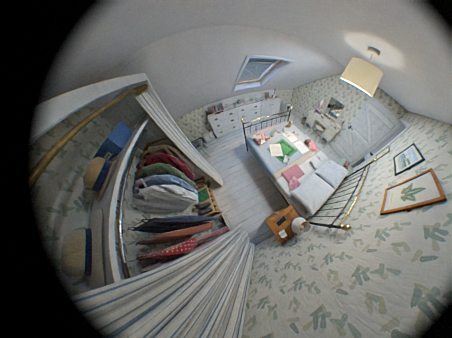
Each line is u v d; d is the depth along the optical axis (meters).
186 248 0.299
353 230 0.379
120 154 0.153
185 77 0.564
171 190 0.454
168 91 0.589
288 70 1.195
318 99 2.159
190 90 0.877
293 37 0.373
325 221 0.806
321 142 2.647
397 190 0.218
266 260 0.711
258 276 0.473
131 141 0.195
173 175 0.567
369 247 0.175
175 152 0.644
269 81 1.664
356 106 1.302
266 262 0.670
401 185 0.199
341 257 0.266
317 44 0.390
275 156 1.572
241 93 2.035
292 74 1.399
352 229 0.395
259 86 1.838
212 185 1.877
